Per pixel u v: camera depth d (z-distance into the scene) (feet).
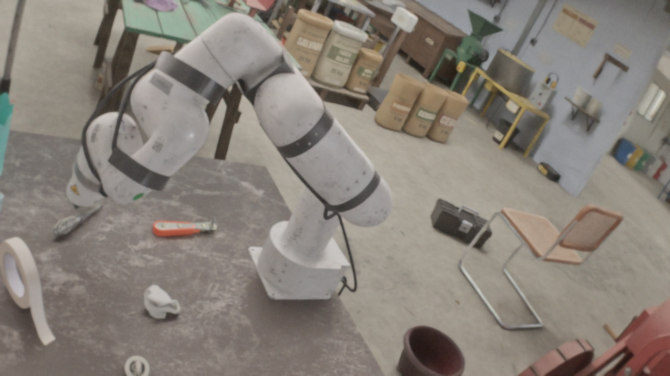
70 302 2.204
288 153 2.095
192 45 2.072
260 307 2.807
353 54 13.948
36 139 3.069
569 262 8.608
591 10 18.185
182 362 2.251
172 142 2.042
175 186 3.388
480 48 21.267
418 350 7.083
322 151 2.109
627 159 33.255
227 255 3.051
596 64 17.959
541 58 20.281
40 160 2.923
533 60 20.636
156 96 2.049
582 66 18.517
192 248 2.958
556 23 19.656
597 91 17.876
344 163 2.194
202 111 2.135
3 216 2.396
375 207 2.427
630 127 33.660
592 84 18.084
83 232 2.626
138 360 2.103
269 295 2.904
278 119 2.018
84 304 2.240
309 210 2.814
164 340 2.309
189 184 3.482
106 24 9.875
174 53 2.340
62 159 3.041
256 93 2.180
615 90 17.186
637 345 4.794
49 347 1.941
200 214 3.262
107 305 2.309
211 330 2.504
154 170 2.073
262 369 2.438
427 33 23.418
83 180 2.197
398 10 14.869
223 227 3.260
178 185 3.413
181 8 7.408
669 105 34.661
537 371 5.140
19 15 4.521
